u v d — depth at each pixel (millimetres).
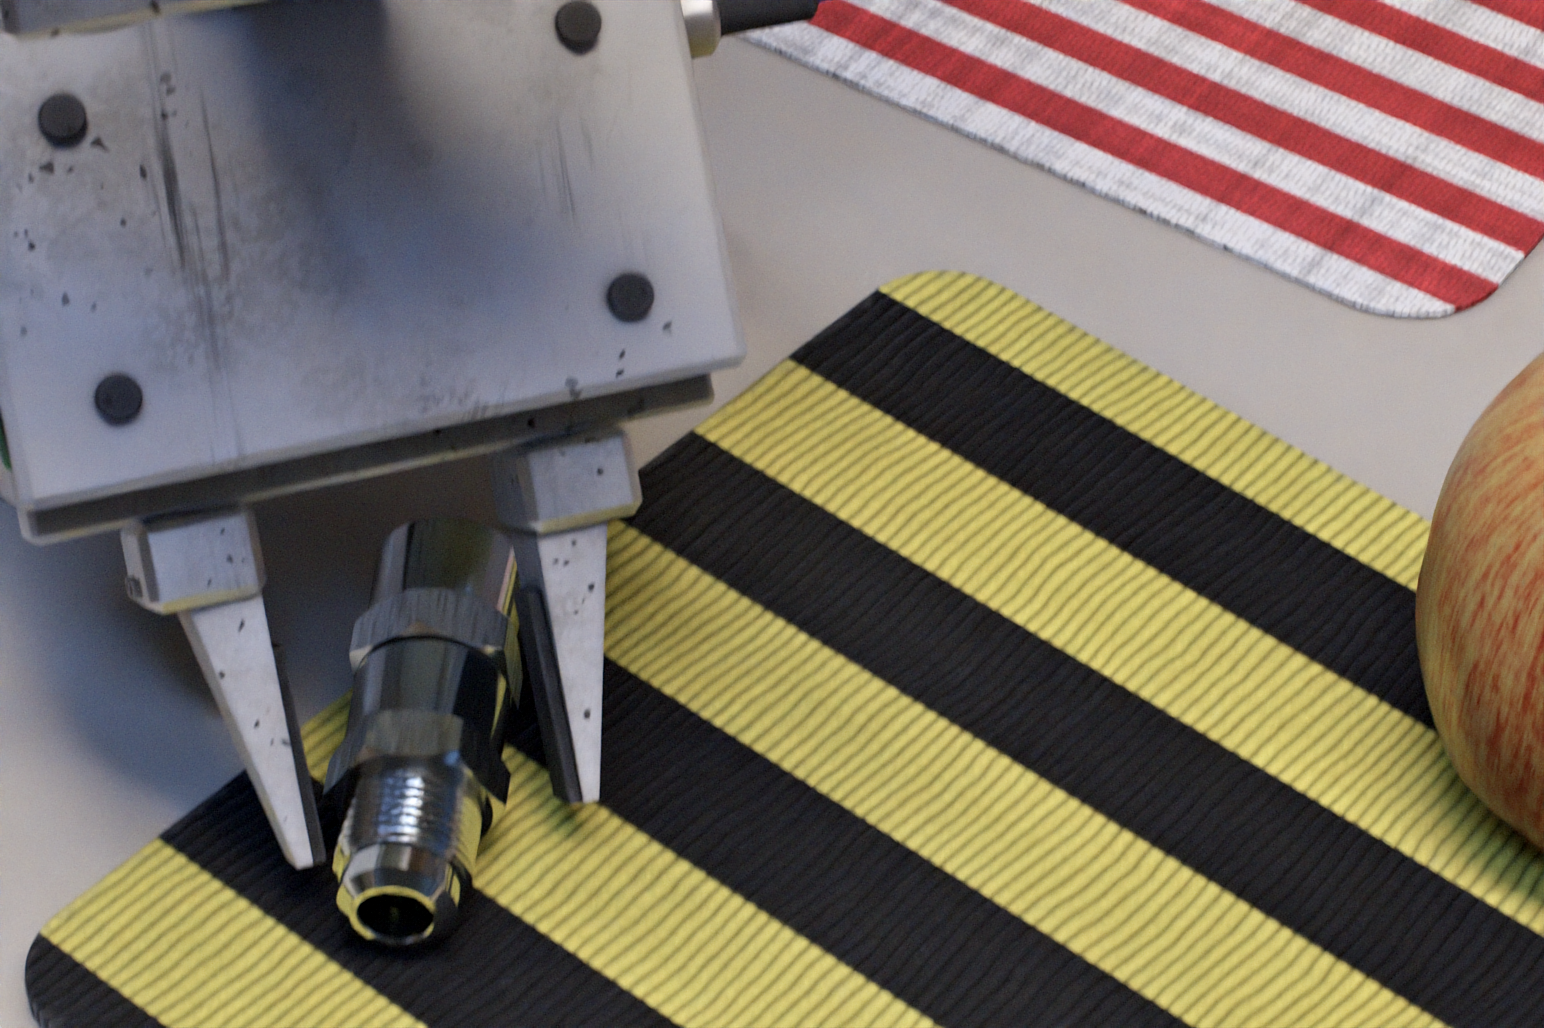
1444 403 661
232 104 530
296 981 557
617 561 619
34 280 524
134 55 527
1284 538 631
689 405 567
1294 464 643
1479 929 575
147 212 528
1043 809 587
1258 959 569
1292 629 616
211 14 529
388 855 550
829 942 567
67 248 525
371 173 536
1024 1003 561
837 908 572
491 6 539
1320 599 621
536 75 541
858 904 573
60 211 525
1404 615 620
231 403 532
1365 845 586
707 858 577
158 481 530
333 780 564
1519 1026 563
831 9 727
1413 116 713
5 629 608
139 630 609
